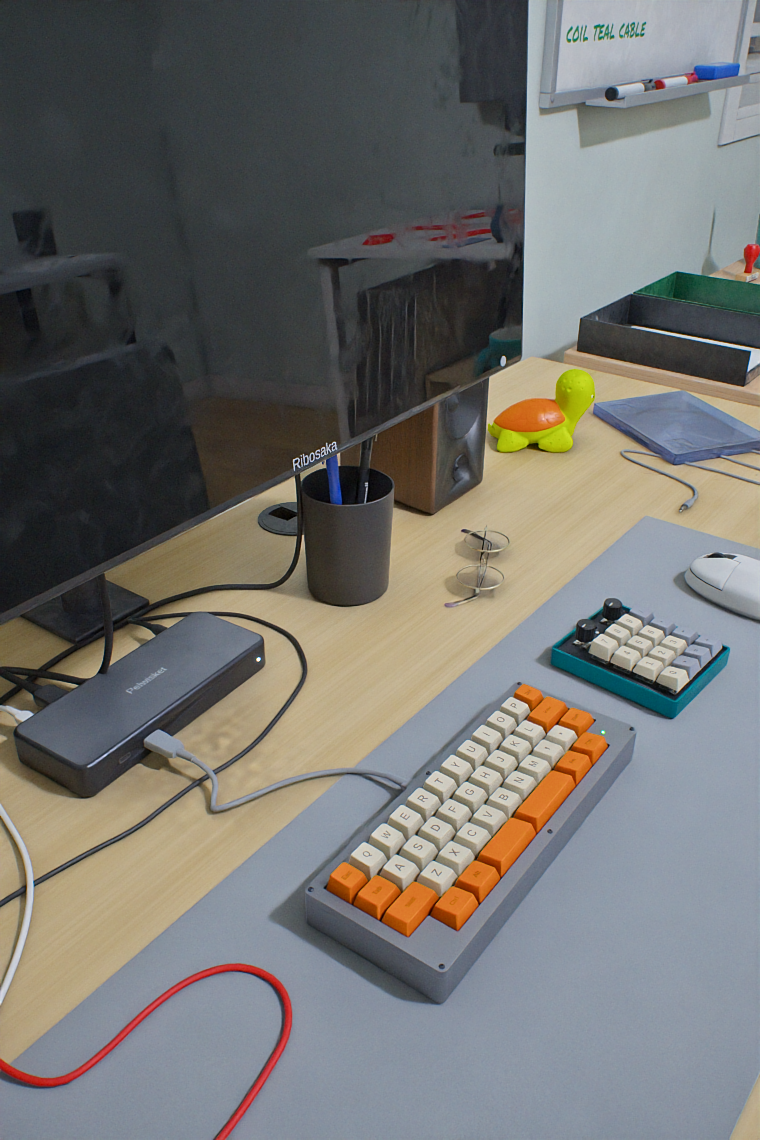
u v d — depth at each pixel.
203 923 0.581
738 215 2.166
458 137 0.695
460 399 1.021
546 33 1.343
